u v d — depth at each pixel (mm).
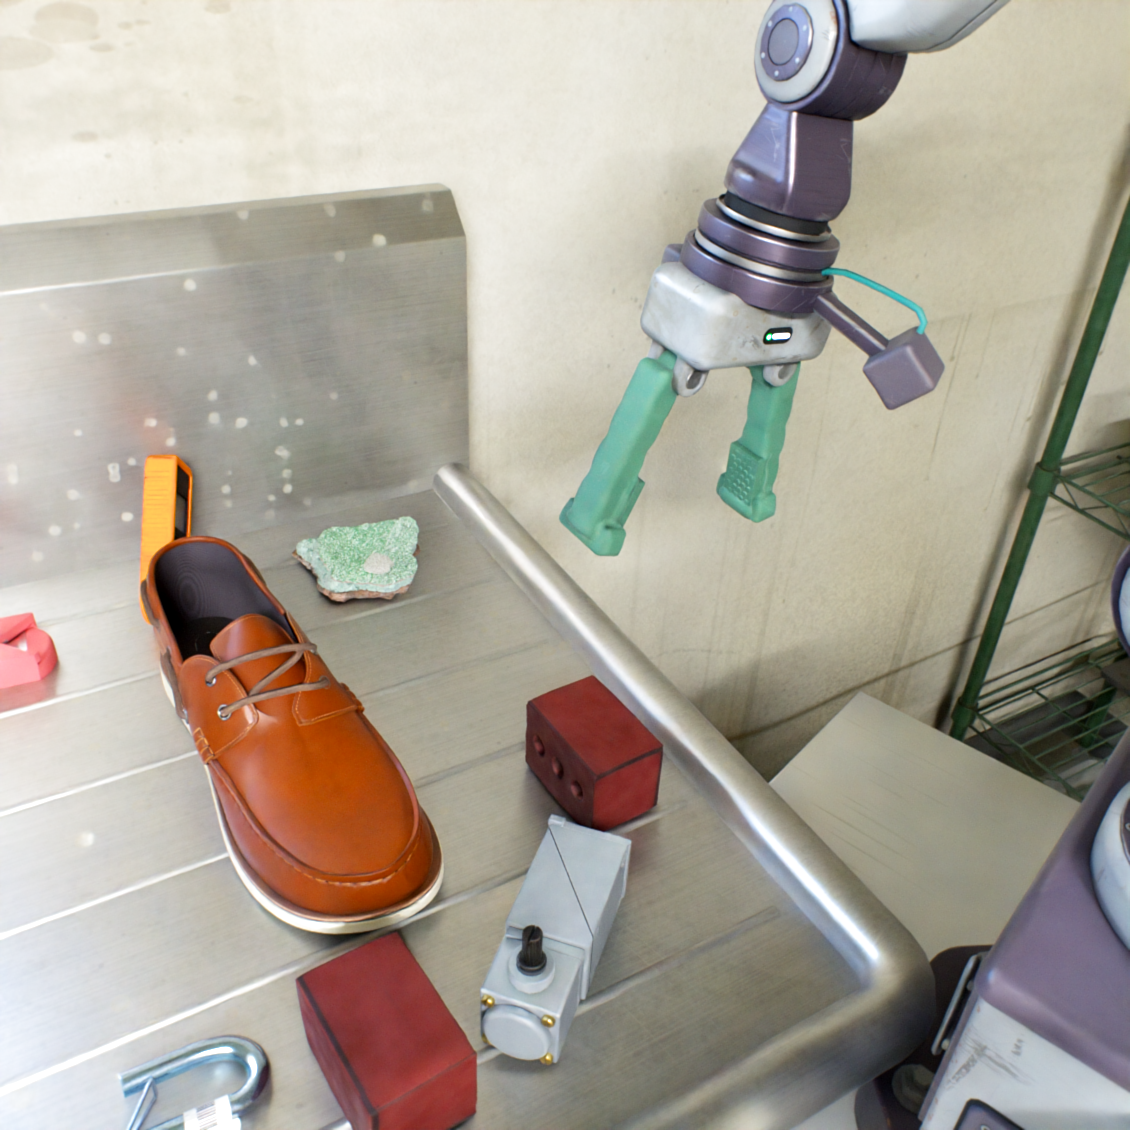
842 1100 577
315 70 765
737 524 1261
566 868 546
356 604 800
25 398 734
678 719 680
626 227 967
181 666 619
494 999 488
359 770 583
